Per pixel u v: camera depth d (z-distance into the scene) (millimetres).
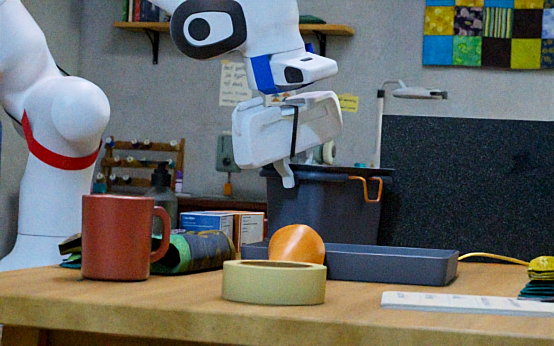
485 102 4698
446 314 1214
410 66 4774
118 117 5081
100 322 1188
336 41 4850
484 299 1322
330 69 1749
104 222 1383
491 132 2007
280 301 1228
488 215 2006
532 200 1997
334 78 4850
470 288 1519
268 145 1757
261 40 1754
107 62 5098
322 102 1837
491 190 2006
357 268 1546
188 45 1759
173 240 1508
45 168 1938
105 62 5100
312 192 1817
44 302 1204
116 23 4912
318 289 1252
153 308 1175
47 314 1203
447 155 2016
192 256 1530
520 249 1998
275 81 1753
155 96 5041
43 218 1949
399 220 2026
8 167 4582
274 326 1144
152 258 1454
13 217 4636
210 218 1859
